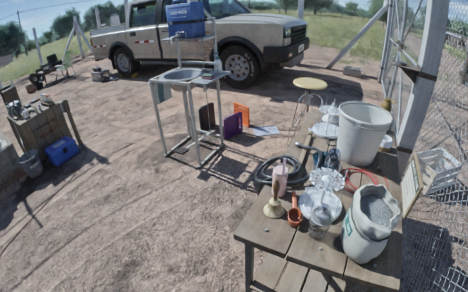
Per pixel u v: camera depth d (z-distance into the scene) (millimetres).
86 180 2167
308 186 1001
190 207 1863
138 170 2280
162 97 2271
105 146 2693
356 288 1226
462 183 1856
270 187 1008
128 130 2996
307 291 1057
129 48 4698
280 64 3927
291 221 810
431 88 1437
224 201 1908
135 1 4141
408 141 1756
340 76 4739
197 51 4000
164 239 1610
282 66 3939
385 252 699
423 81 1448
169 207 1866
